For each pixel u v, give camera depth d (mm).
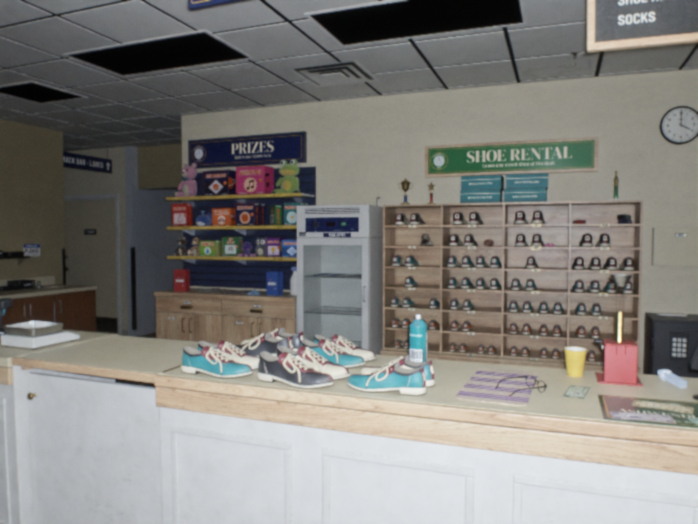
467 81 4652
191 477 1973
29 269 6386
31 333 2424
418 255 5083
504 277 4541
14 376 2277
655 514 1447
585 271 4278
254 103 5423
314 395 1760
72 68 4238
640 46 1654
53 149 6666
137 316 8084
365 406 1700
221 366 1950
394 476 1702
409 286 4802
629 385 1830
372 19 3308
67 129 6647
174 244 8850
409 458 1682
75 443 2248
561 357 4453
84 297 6314
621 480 1474
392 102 5115
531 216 4720
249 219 5402
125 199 7990
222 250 5621
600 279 4548
